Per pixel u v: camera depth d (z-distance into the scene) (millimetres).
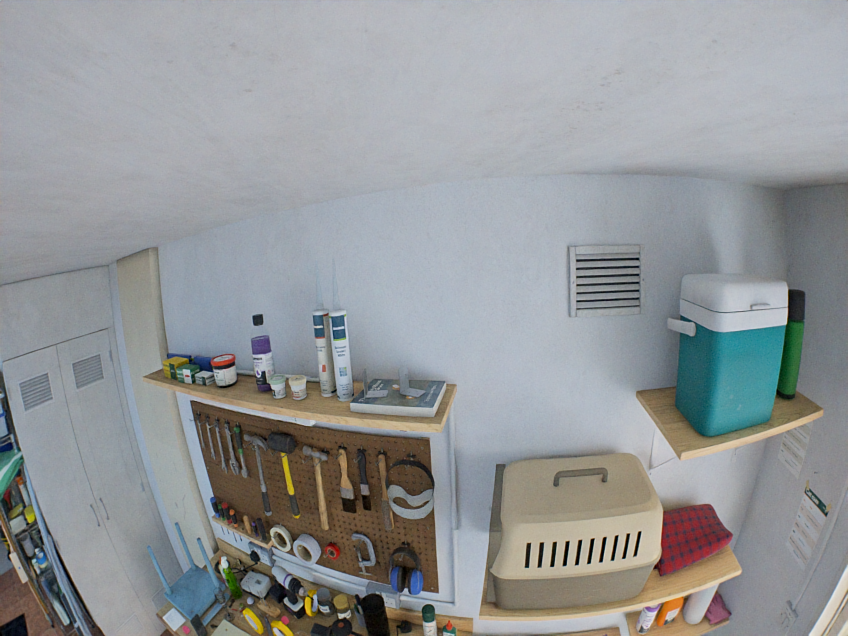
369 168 696
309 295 1099
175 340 1343
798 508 464
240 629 1019
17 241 344
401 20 216
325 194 928
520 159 699
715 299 534
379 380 1013
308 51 237
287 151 492
